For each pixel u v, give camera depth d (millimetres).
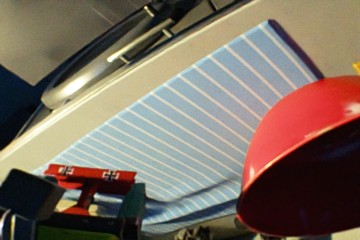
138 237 197
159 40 513
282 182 372
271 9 256
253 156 247
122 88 332
